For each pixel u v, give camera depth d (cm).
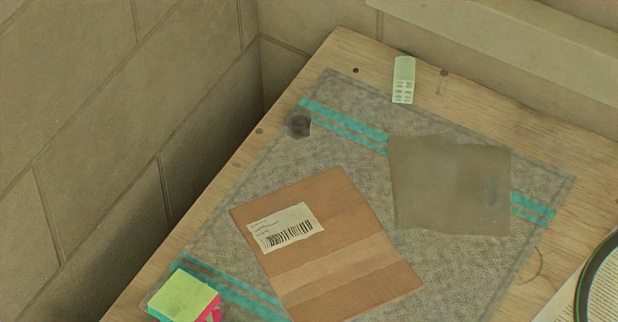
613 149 166.5
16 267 158.7
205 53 179.5
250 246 157.1
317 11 181.3
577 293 152.1
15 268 158.6
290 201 161.5
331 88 173.1
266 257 156.1
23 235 157.2
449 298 153.5
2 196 149.9
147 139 174.8
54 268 166.9
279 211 160.6
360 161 165.8
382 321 151.8
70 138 157.7
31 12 140.5
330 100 171.9
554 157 166.0
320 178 163.7
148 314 153.6
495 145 166.8
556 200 161.5
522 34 157.1
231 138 198.0
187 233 160.3
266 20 188.7
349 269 155.6
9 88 142.6
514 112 170.5
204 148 191.2
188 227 160.8
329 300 152.0
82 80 154.9
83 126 159.2
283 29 188.1
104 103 161.4
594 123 167.2
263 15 188.3
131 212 179.2
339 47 178.0
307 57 189.5
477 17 159.2
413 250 157.6
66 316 174.8
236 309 153.2
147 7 161.2
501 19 157.3
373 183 163.7
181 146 184.4
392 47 178.0
